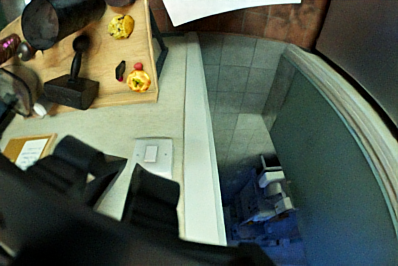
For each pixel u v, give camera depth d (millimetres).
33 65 310
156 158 318
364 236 458
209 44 1178
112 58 382
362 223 493
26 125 413
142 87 463
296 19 952
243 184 3662
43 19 151
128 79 434
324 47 912
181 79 586
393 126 560
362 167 546
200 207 283
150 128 420
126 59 394
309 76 976
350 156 632
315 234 863
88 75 407
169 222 54
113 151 367
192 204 286
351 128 644
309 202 988
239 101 1702
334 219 709
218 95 1624
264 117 1798
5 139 359
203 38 1131
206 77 1443
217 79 1467
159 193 65
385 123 560
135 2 269
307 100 989
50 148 350
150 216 51
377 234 382
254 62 1324
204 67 1355
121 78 426
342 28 672
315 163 945
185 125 410
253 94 1629
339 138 714
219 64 1337
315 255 808
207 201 291
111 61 389
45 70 343
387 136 486
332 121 763
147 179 65
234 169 2988
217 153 2502
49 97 297
